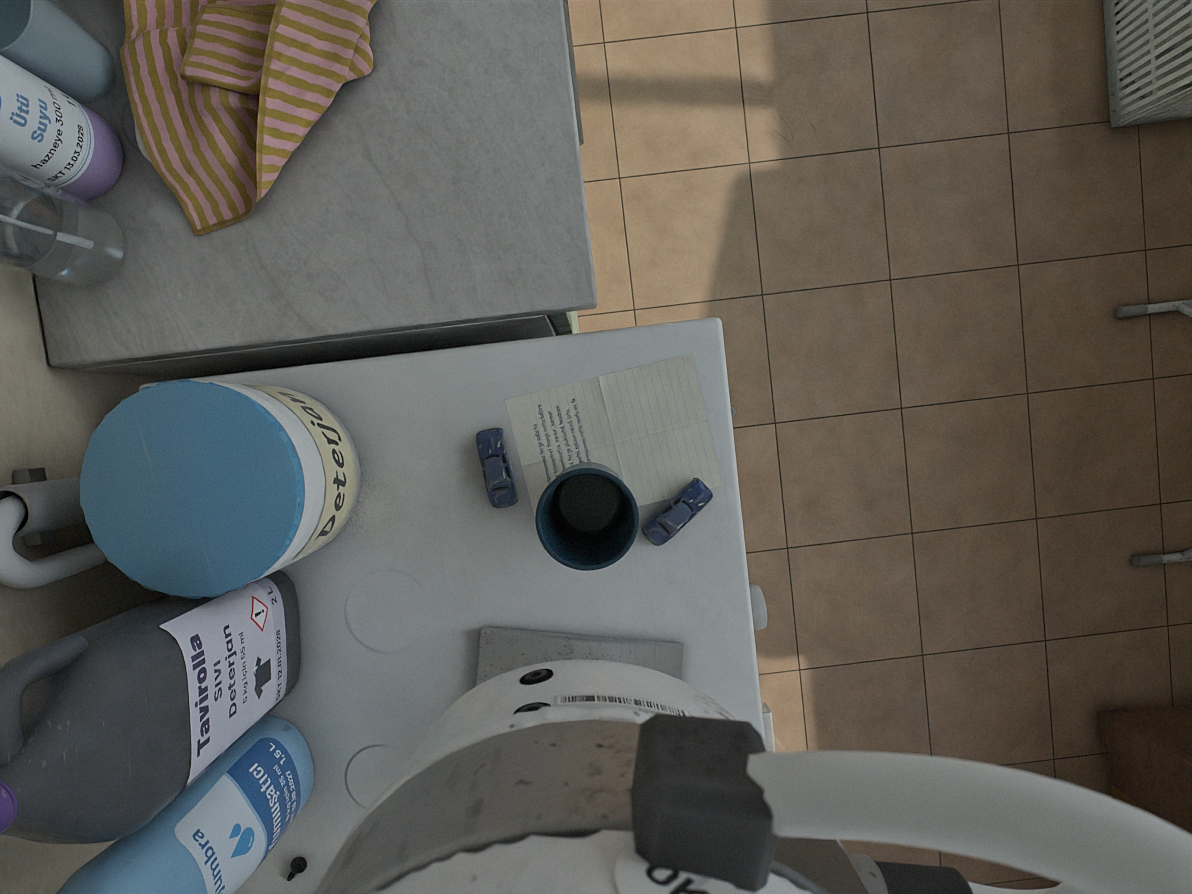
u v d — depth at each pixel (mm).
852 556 1430
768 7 1351
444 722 114
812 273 1388
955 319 1398
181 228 530
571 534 540
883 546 1430
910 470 1419
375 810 75
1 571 439
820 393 1405
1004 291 1396
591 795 60
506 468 552
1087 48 1364
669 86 1359
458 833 58
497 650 554
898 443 1415
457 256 534
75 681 349
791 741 1457
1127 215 1388
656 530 546
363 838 69
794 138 1369
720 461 558
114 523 435
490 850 55
